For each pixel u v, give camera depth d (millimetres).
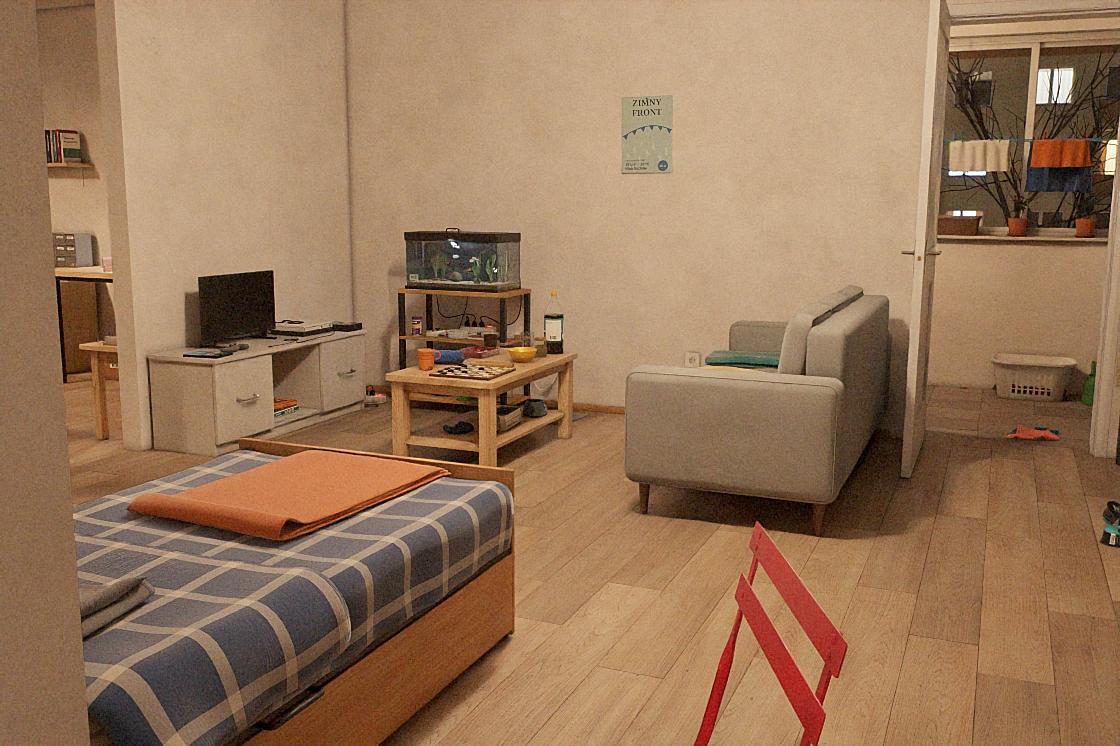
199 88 5347
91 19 7238
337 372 5908
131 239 5001
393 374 4764
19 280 615
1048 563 3647
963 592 3373
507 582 2935
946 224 6923
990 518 4158
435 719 2532
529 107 6064
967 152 6590
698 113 5684
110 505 2634
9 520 620
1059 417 6109
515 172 6160
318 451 3107
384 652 2349
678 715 2559
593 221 6015
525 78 6047
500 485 2837
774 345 5512
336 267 6554
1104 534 3860
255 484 2766
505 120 6135
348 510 2558
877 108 5322
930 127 4471
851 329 3989
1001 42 6752
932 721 2539
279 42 5899
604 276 6039
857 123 5371
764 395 3862
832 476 3825
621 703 2619
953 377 7080
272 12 5826
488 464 4652
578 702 2622
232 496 2654
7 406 613
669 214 5833
